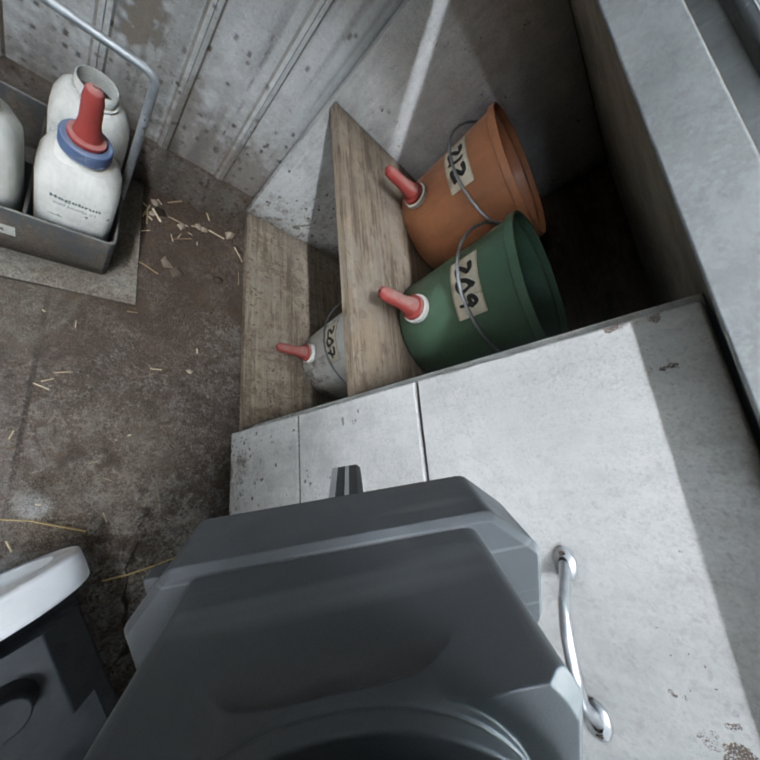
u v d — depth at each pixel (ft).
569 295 2.701
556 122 2.283
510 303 1.464
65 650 1.296
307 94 2.054
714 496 0.644
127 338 2.249
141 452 2.158
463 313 1.633
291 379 2.769
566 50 1.871
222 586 0.254
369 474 1.314
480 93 2.057
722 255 0.617
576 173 2.729
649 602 0.690
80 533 1.859
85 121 1.402
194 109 2.083
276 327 2.779
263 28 1.730
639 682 0.685
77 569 1.487
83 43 1.728
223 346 2.750
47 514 1.781
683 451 0.683
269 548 0.280
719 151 0.638
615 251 2.511
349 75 1.926
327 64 1.909
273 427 1.909
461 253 1.751
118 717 0.172
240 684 0.179
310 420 1.653
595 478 0.784
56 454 1.861
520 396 0.933
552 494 0.844
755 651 0.585
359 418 1.398
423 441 1.170
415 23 1.698
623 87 0.936
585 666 0.752
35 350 1.896
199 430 2.456
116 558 1.947
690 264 0.786
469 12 1.674
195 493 2.338
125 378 2.188
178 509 2.239
